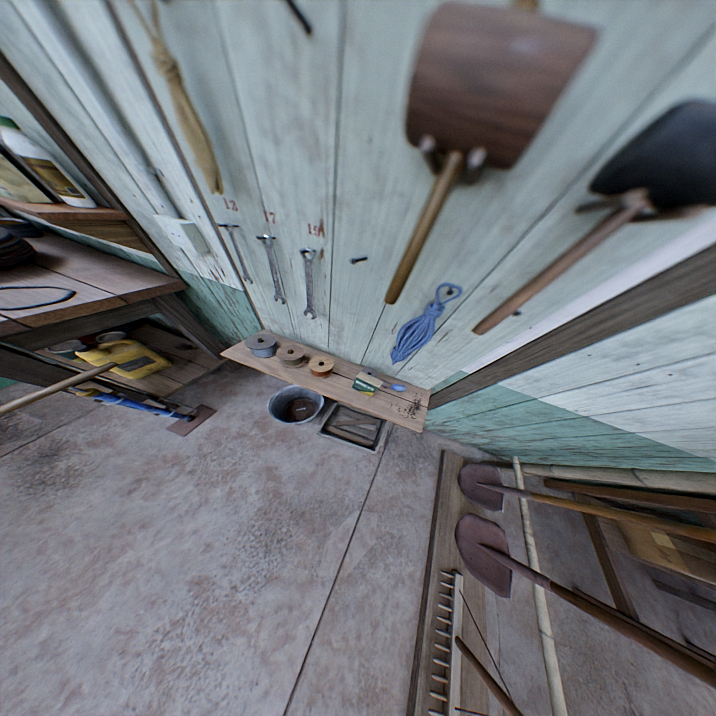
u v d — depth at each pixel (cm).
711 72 14.1
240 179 31.9
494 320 30.9
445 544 84.1
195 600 62.0
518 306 27.9
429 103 15.4
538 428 70.9
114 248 68.3
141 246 57.4
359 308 47.9
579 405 52.5
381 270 37.0
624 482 61.1
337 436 108.8
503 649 67.6
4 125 34.8
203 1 19.0
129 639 55.1
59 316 48.6
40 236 69.8
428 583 73.2
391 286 31.3
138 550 66.8
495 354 47.5
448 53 13.3
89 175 43.3
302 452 100.7
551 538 95.6
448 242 29.1
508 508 101.6
